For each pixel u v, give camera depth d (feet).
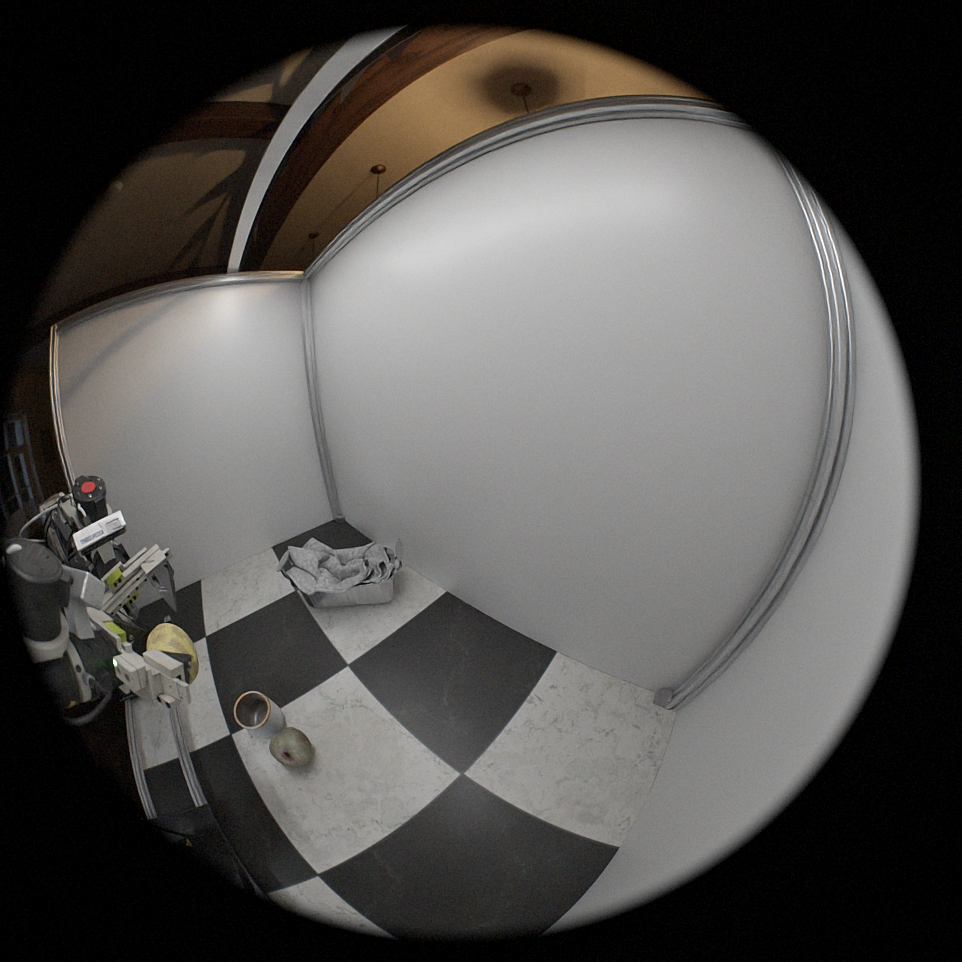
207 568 2.038
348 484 2.798
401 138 1.765
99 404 0.811
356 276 1.627
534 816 0.539
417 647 1.618
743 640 0.597
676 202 0.371
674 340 0.653
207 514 2.006
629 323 0.739
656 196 0.406
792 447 0.431
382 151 2.029
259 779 0.541
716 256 0.395
